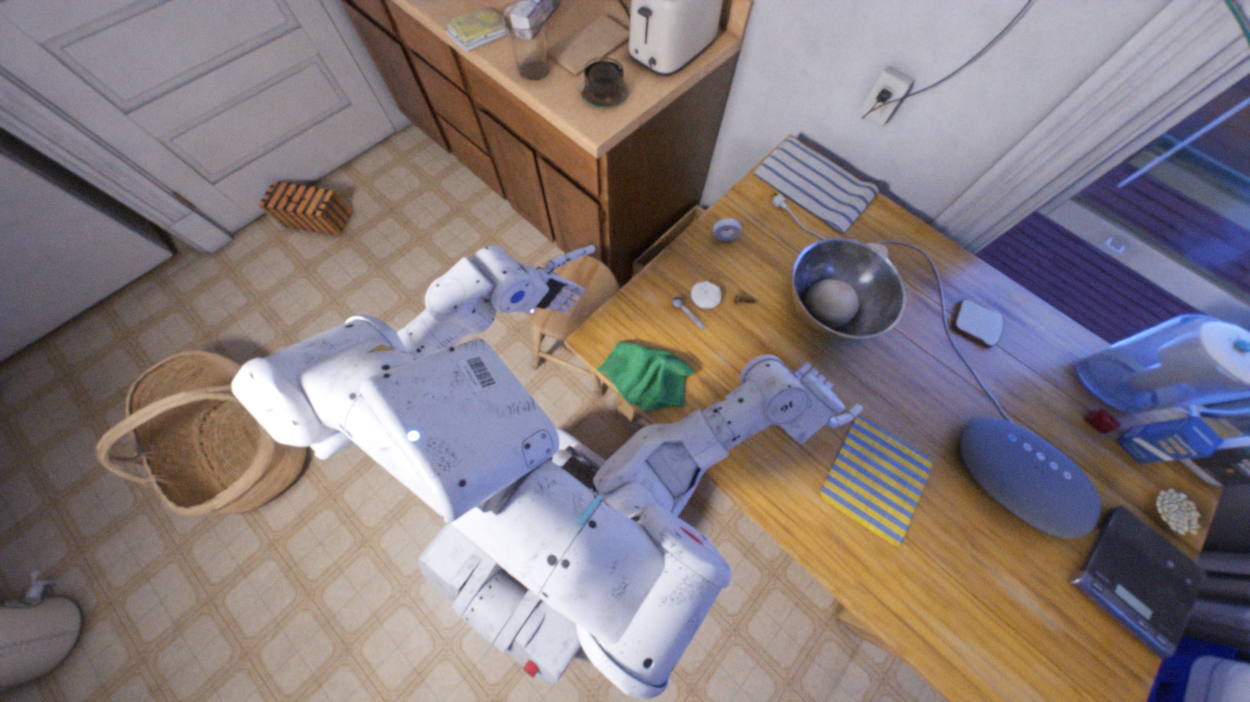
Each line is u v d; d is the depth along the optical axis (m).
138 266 1.856
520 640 1.144
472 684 1.427
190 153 1.719
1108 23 0.798
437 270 2.000
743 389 0.711
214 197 1.874
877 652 1.503
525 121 1.320
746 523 1.643
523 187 1.732
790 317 1.108
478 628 1.184
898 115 1.159
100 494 1.597
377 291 1.949
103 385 1.747
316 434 0.459
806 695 1.450
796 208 1.240
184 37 1.500
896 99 1.042
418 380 0.319
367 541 1.573
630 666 0.385
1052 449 0.942
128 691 1.386
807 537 0.915
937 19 0.966
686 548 0.404
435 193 2.163
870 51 1.102
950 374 1.066
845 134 1.298
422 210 2.122
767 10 1.210
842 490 0.951
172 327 1.849
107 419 1.698
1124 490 0.976
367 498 1.627
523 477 0.397
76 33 1.328
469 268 0.709
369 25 1.676
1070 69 0.874
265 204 1.920
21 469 1.619
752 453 0.976
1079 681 0.836
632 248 1.756
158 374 1.540
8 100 1.297
